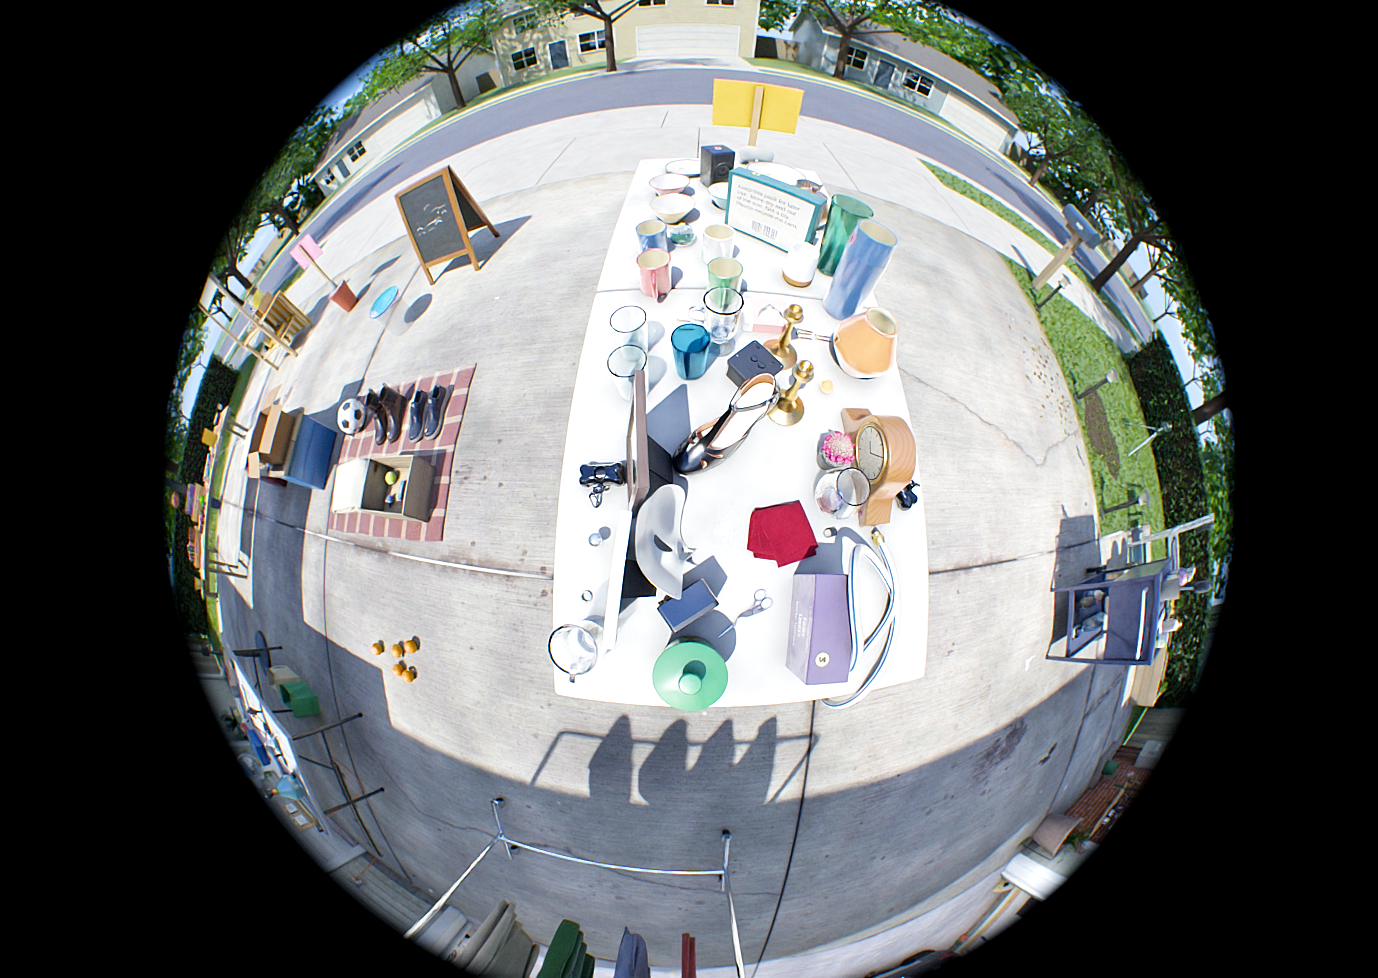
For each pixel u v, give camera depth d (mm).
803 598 516
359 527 1273
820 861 909
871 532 613
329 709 929
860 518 608
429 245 1432
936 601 1281
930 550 1340
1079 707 1002
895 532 614
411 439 1363
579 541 598
